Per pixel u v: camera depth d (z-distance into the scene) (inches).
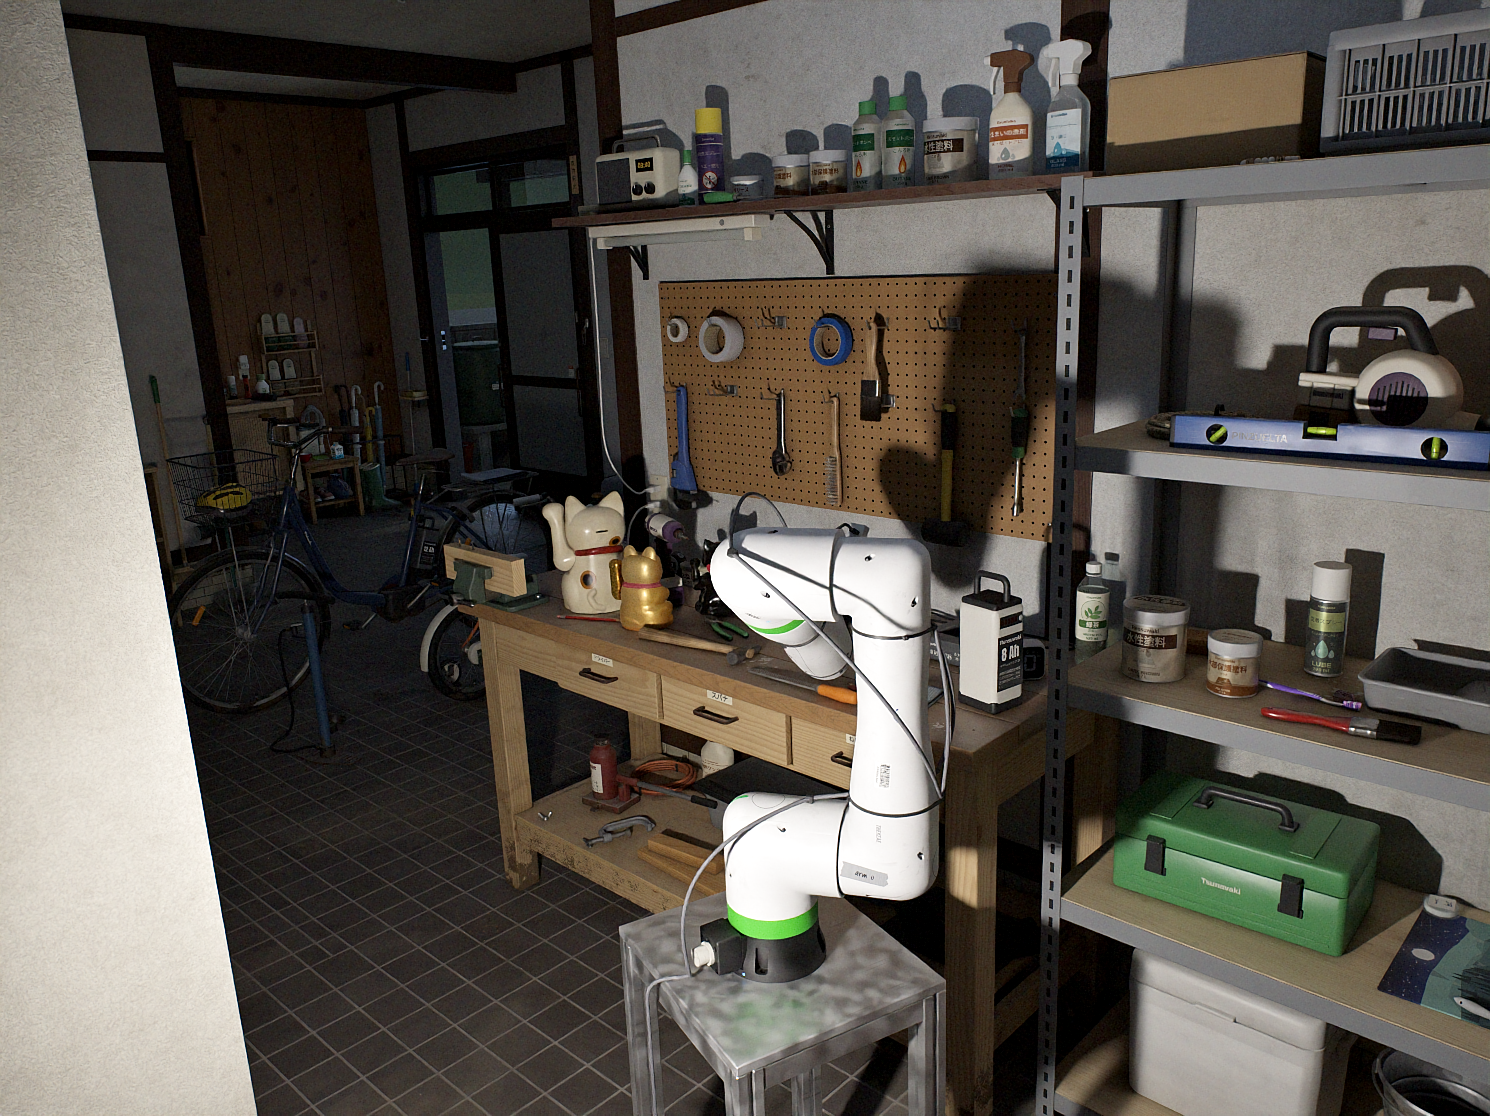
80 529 52.64
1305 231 78.74
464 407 379.27
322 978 112.59
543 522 218.53
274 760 163.96
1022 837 106.17
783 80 106.59
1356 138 62.90
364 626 198.76
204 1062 60.75
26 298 49.75
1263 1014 78.50
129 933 56.92
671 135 117.91
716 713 96.53
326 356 332.02
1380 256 75.94
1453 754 66.18
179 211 228.92
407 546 198.42
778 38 105.97
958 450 100.91
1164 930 79.12
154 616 55.57
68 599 52.70
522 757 124.16
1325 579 77.04
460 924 120.81
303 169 319.30
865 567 57.77
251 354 316.32
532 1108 93.91
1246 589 86.83
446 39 247.57
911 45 96.62
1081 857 97.96
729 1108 59.84
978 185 85.47
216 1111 61.64
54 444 51.36
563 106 270.68
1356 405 70.51
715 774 120.84
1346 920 74.73
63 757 53.53
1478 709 68.34
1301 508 82.82
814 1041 60.41
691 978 65.52
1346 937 75.48
